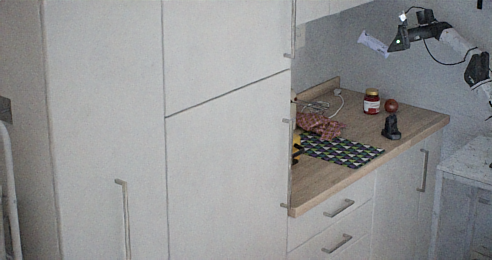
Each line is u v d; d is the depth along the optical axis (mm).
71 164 2236
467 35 3761
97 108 2260
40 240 2341
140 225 2503
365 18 4073
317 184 3260
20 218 2374
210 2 2503
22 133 2247
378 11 4017
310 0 3340
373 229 3664
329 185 3252
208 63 2563
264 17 2719
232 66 2654
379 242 3741
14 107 2236
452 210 4074
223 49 2601
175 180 2576
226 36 2597
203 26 2505
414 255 4079
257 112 2812
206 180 2692
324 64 4155
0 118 2286
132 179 2430
